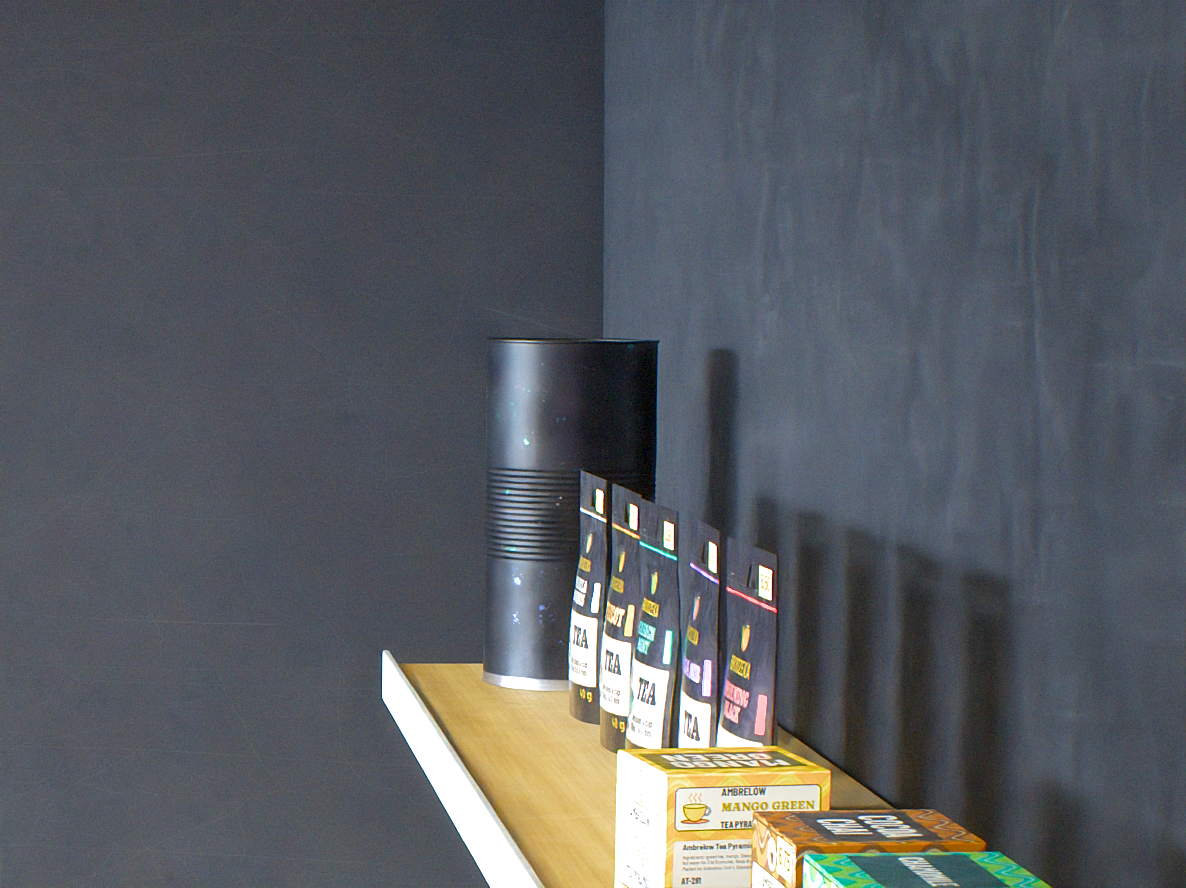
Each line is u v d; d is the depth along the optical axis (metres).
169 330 2.342
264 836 2.386
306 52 2.322
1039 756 1.187
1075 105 1.130
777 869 0.990
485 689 1.826
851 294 1.513
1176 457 1.021
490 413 1.834
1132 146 1.063
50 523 2.355
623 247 2.246
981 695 1.274
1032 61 1.186
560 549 1.806
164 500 2.356
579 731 1.656
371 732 2.379
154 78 2.321
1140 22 1.049
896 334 1.421
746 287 1.783
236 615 2.367
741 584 1.267
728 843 1.112
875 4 1.449
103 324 2.340
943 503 1.337
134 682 2.370
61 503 2.354
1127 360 1.074
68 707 2.371
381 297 2.344
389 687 1.895
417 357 2.349
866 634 1.485
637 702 1.477
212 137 2.327
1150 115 1.041
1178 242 1.015
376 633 2.371
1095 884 1.112
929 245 1.356
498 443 1.825
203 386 2.347
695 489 1.955
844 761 1.532
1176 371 1.020
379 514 2.361
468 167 2.335
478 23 2.323
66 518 2.355
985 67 1.256
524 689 1.827
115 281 2.337
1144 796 1.056
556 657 1.813
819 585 1.591
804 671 1.628
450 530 2.364
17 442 2.348
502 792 1.457
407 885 2.393
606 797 1.443
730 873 1.113
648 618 1.479
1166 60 1.022
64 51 2.317
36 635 2.364
